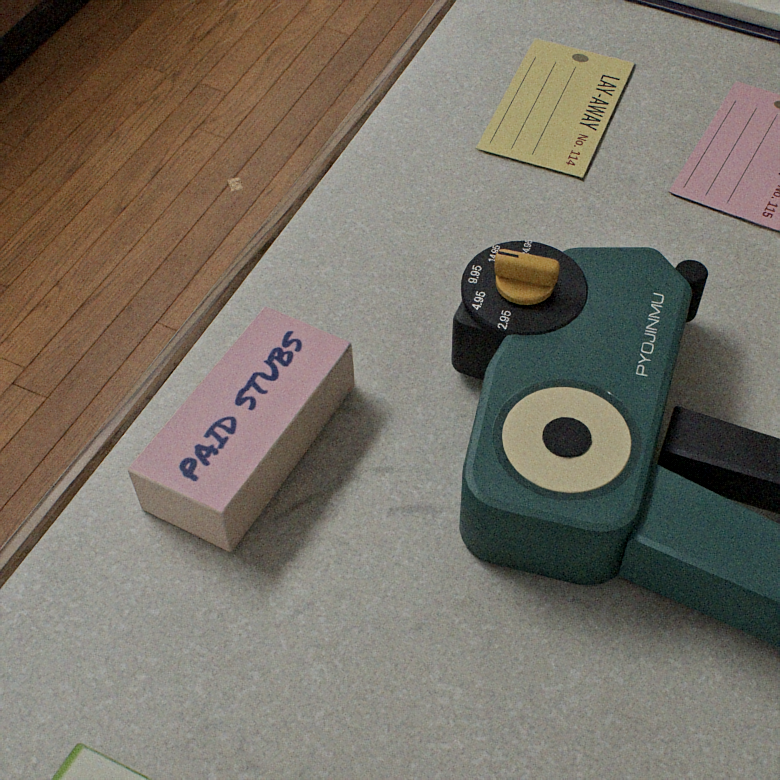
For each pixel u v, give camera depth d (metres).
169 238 1.831
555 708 0.442
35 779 0.422
